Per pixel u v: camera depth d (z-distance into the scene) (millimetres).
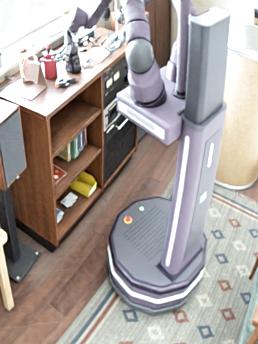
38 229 2208
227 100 1999
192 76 1145
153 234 1787
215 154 1308
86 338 1686
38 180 1997
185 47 1242
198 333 1501
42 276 2070
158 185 2427
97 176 2349
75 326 1757
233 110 1977
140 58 1231
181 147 1284
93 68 2011
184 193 1330
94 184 2346
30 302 1944
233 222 1963
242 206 2033
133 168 2630
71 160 2191
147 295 1597
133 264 1677
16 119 1724
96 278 1971
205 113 1178
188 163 1267
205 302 1622
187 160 1268
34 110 1772
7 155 1723
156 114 1279
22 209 2269
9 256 2172
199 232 1503
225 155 2138
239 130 1990
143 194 2398
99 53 2135
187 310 1628
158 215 1879
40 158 1902
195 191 1313
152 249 1714
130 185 2498
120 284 1746
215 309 1565
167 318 1635
